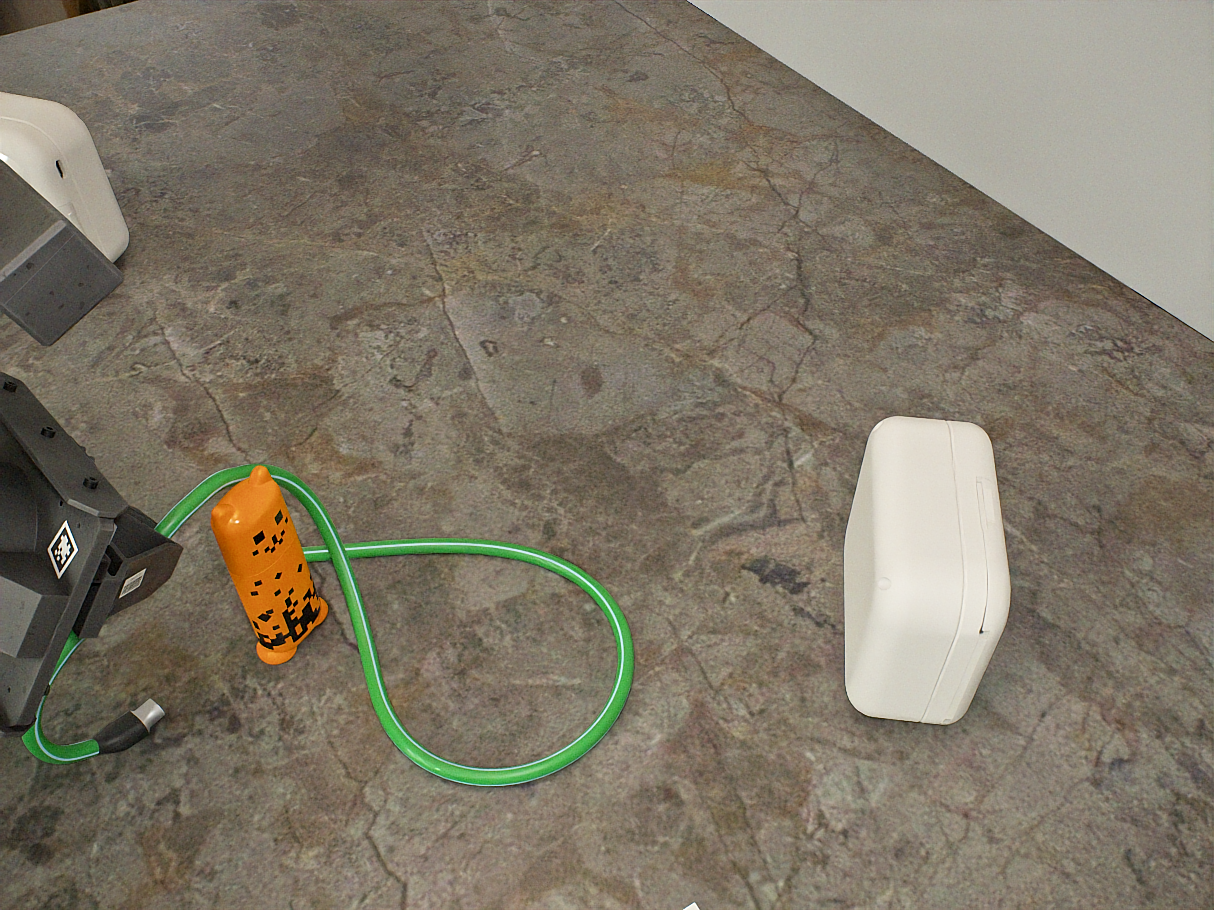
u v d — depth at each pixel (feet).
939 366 2.150
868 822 1.529
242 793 1.564
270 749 1.610
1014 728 1.624
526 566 1.831
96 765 1.595
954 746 1.605
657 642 1.729
